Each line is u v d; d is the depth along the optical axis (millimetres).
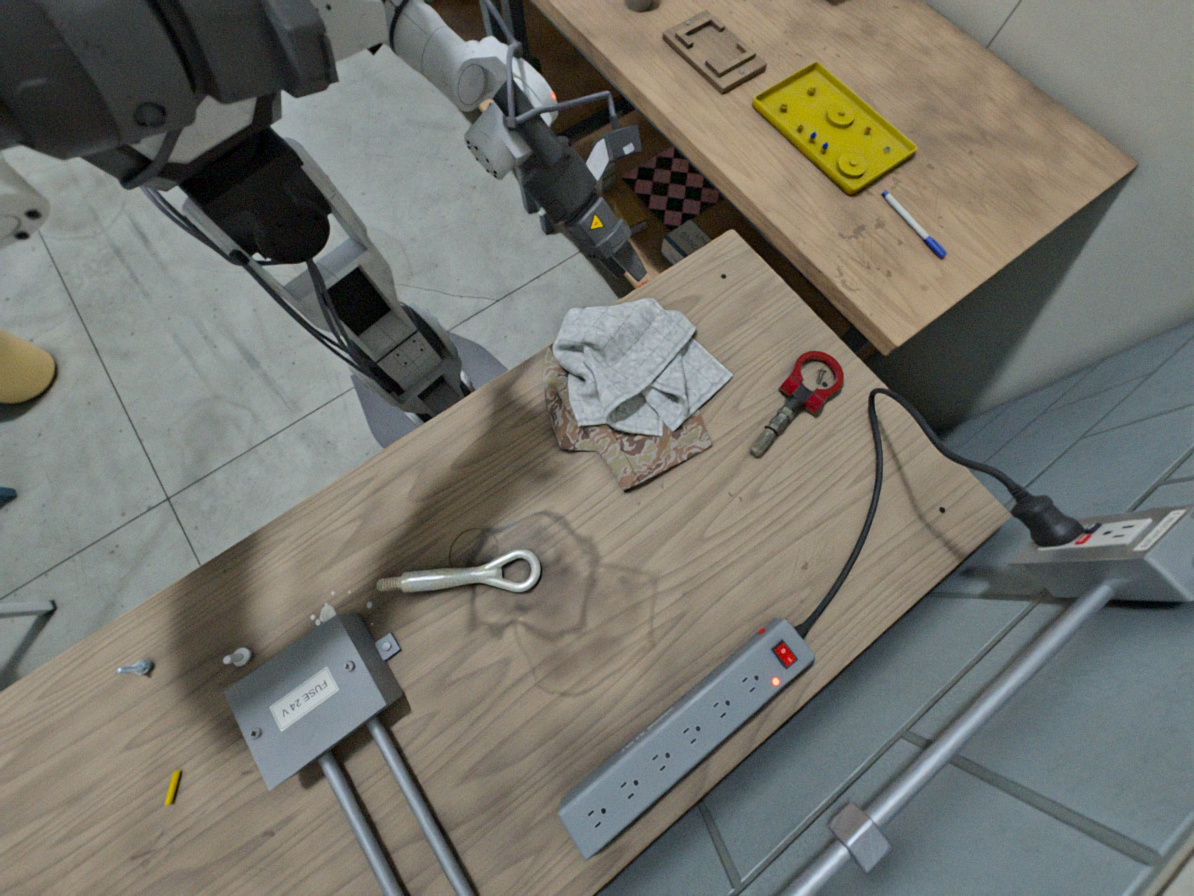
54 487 1488
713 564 568
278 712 475
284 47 256
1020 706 354
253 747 466
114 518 1463
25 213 208
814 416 624
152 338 1641
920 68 839
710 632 546
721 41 834
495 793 497
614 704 523
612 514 584
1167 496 454
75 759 501
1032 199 758
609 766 479
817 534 580
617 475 584
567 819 460
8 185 194
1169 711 279
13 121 203
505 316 1685
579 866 480
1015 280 1042
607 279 1735
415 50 569
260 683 483
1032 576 487
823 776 432
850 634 547
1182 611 333
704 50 827
